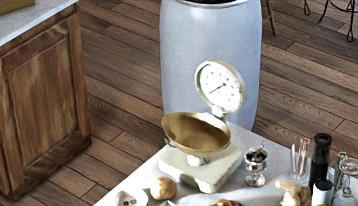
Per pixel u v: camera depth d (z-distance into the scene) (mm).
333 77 4459
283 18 5026
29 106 3430
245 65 3541
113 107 4256
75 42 3530
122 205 2339
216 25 3359
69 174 3805
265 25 4955
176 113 2456
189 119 2459
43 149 3628
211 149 2389
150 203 2358
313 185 2300
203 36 3388
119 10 5150
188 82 3561
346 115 4158
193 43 3420
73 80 3635
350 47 4725
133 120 4157
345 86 4382
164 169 2449
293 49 4714
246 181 2429
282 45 4753
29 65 3330
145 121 4148
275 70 4527
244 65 3536
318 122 4112
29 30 3270
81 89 3699
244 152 2548
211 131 2436
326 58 4626
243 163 2503
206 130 2446
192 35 3401
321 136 2231
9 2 3277
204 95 2450
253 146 2573
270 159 2516
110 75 4515
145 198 2342
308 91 4348
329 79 4442
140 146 3976
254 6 3438
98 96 4344
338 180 2312
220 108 2422
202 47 3419
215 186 2358
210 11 3336
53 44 3422
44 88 3472
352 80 4430
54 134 3657
